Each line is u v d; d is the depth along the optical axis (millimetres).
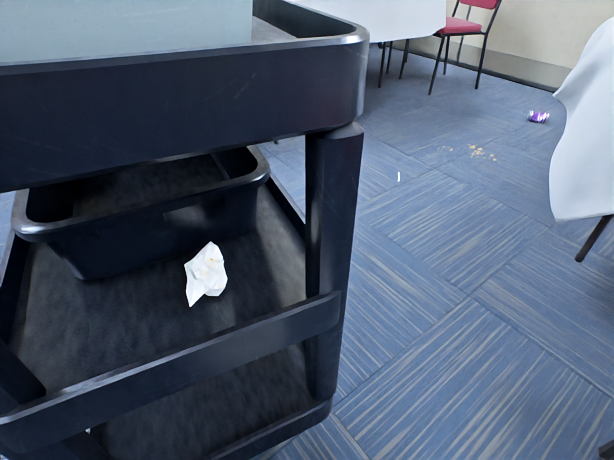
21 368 382
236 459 654
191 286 509
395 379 971
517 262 1335
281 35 466
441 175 1819
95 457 505
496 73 3184
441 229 1479
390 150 2020
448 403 922
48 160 243
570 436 867
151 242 547
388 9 1753
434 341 1065
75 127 239
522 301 1190
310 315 491
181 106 261
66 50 312
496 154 2016
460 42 3319
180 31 341
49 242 481
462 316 1138
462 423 884
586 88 1074
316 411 690
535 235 1462
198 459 647
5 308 482
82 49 317
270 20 502
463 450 837
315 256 455
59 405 378
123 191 735
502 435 864
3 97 214
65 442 439
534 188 1744
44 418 379
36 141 233
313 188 398
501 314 1146
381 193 1677
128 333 481
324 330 530
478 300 1190
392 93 2775
